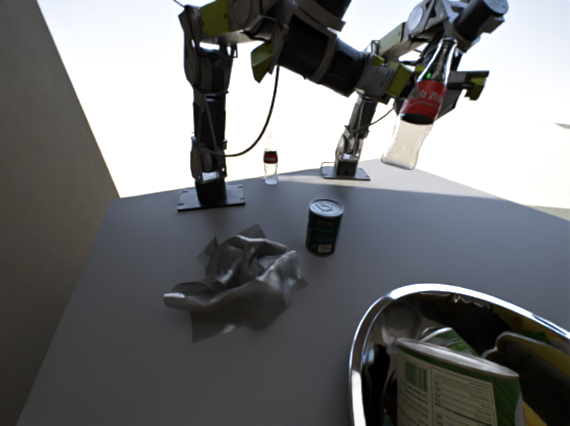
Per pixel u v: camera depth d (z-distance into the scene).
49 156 1.023
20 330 0.666
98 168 1.587
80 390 0.227
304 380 0.243
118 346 0.266
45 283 0.813
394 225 0.531
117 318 0.297
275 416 0.215
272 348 0.271
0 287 0.634
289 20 0.218
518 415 0.127
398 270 0.398
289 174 0.810
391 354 0.255
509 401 0.128
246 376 0.244
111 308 0.309
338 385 0.240
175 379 0.239
